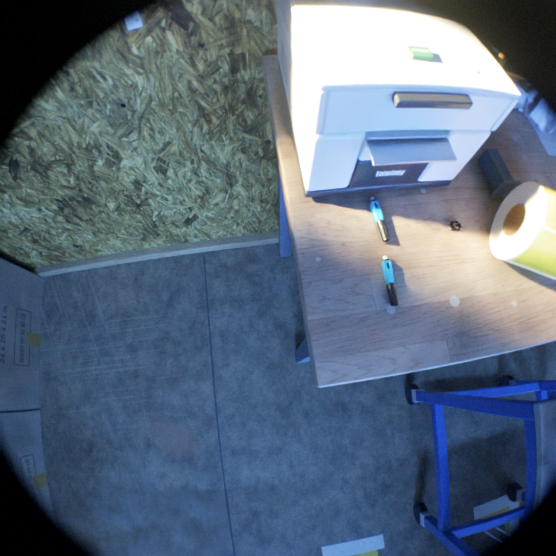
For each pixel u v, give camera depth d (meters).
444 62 0.207
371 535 0.854
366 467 0.911
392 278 0.306
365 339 0.298
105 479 0.876
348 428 0.943
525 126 0.389
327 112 0.217
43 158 0.548
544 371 1.000
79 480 0.869
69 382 0.954
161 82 0.457
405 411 0.960
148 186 0.722
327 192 0.327
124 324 1.013
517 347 0.299
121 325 1.012
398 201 0.342
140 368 0.976
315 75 0.198
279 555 0.833
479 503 0.878
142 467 0.892
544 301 0.314
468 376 0.993
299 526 0.859
